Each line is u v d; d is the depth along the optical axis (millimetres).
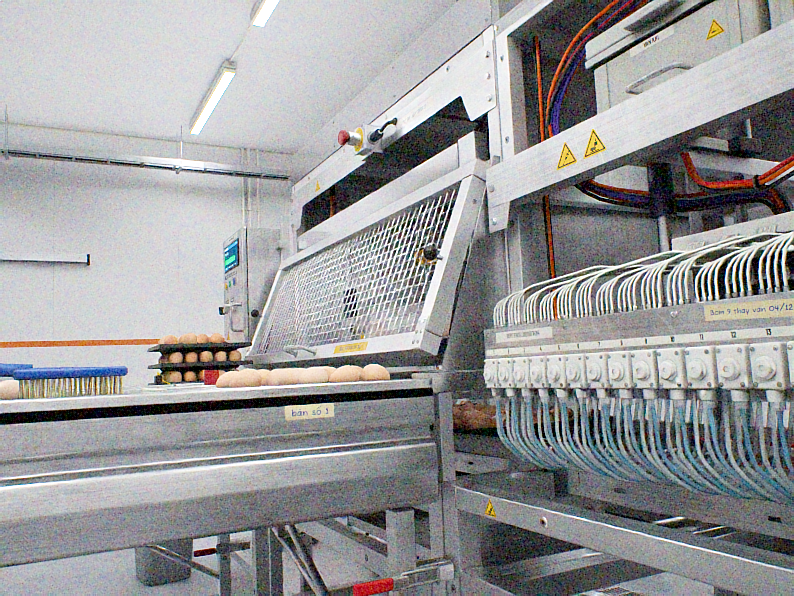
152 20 4739
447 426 1328
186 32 4923
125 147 6916
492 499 1148
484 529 2178
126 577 3887
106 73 5519
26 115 6300
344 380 1263
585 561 1400
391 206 1794
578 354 1062
